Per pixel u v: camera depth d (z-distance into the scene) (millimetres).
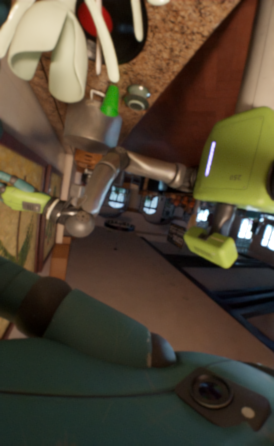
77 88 177
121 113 817
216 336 2664
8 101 535
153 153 4123
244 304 4548
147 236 10648
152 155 4320
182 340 2466
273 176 362
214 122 2082
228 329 2891
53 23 112
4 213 633
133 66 484
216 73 1286
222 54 1093
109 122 758
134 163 581
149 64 464
